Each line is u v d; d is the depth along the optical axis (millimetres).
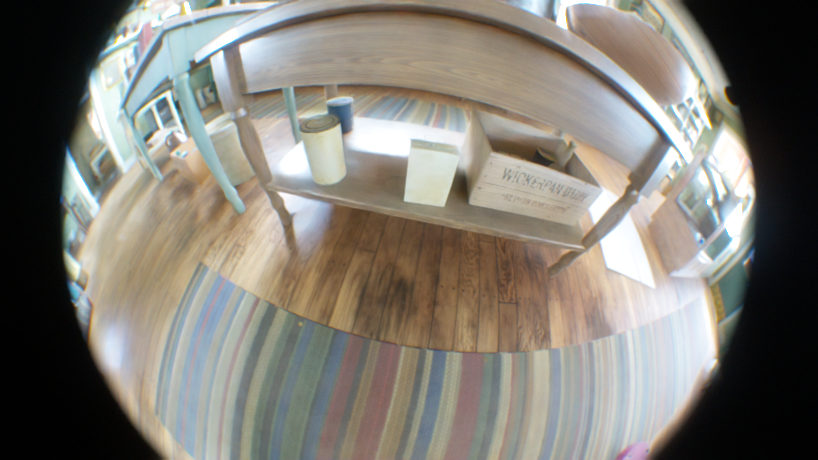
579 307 492
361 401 315
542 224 472
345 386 335
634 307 450
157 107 987
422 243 639
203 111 1848
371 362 386
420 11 166
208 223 574
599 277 573
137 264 306
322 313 456
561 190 400
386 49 218
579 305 498
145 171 776
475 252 632
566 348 397
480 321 479
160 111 1083
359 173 534
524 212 480
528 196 438
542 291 542
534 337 439
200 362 242
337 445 218
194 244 495
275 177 500
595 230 386
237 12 229
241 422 177
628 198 276
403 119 1281
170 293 333
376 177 528
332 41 210
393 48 216
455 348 428
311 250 578
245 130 342
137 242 369
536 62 184
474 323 475
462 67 222
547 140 576
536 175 388
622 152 220
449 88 250
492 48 189
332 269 547
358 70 247
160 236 457
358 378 354
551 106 224
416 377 370
